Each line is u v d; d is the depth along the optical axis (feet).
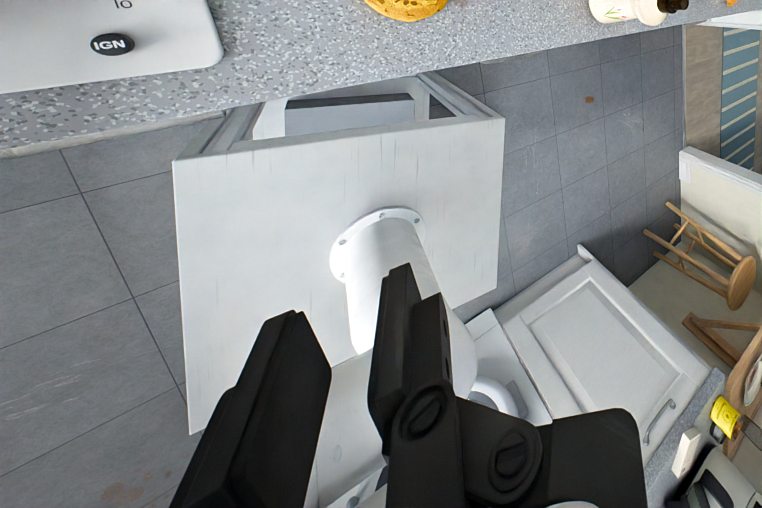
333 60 1.109
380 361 0.261
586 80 5.596
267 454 0.232
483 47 1.438
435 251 1.968
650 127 6.922
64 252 2.477
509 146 4.810
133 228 2.673
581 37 1.783
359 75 1.161
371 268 1.430
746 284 6.282
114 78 0.821
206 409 1.415
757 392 4.892
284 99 2.810
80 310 2.560
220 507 0.204
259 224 1.444
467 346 1.167
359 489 3.072
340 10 1.102
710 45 8.021
